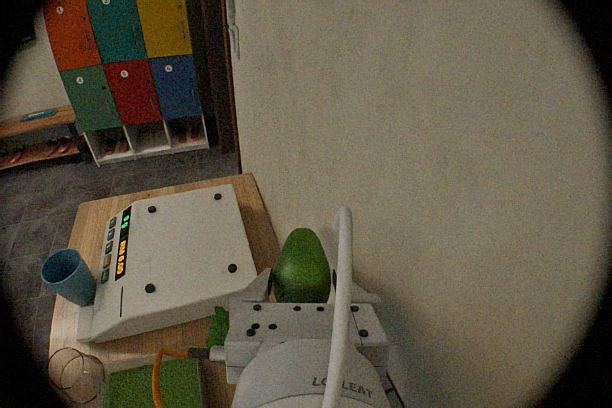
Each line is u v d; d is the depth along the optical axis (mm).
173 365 446
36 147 2216
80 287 509
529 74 105
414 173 189
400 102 189
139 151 2368
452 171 158
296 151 433
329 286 283
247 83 724
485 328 151
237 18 699
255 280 257
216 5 1743
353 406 97
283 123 472
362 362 128
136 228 616
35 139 2268
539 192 112
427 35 153
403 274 223
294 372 112
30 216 1797
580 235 96
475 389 162
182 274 540
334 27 251
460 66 138
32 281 1431
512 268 130
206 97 2661
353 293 226
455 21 134
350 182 281
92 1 1526
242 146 1073
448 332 182
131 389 406
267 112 569
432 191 176
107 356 481
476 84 131
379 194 235
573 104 91
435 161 169
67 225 1775
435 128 164
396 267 231
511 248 129
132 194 817
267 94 541
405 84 180
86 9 1540
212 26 1819
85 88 1843
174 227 627
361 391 107
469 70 133
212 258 573
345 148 278
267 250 699
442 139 160
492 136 129
